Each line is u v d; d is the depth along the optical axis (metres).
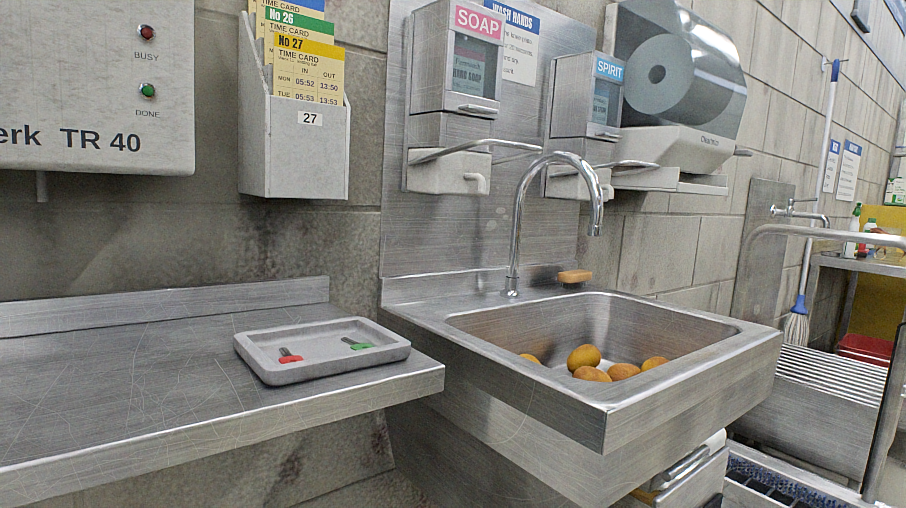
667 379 0.537
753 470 1.471
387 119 0.742
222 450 0.366
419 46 0.718
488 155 0.757
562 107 0.933
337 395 0.423
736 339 0.714
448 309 0.787
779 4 1.640
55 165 0.389
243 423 0.373
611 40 1.028
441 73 0.680
